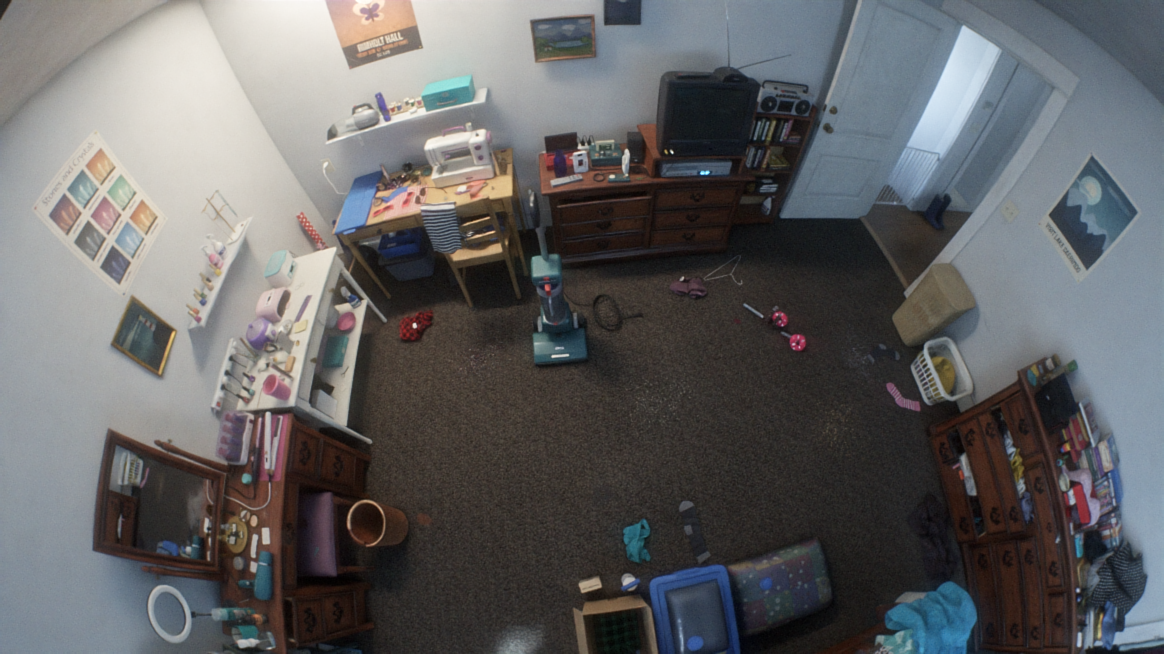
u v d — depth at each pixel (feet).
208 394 4.060
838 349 7.351
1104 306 2.381
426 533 5.881
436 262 9.015
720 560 5.502
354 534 4.986
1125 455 1.728
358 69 5.028
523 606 5.262
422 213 5.538
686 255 8.768
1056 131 2.577
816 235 9.084
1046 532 2.727
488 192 6.487
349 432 6.033
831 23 4.910
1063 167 2.705
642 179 6.684
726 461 6.362
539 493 6.242
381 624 4.976
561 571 5.560
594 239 7.971
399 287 8.681
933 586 4.559
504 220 7.527
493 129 6.850
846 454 6.204
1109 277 2.196
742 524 5.779
